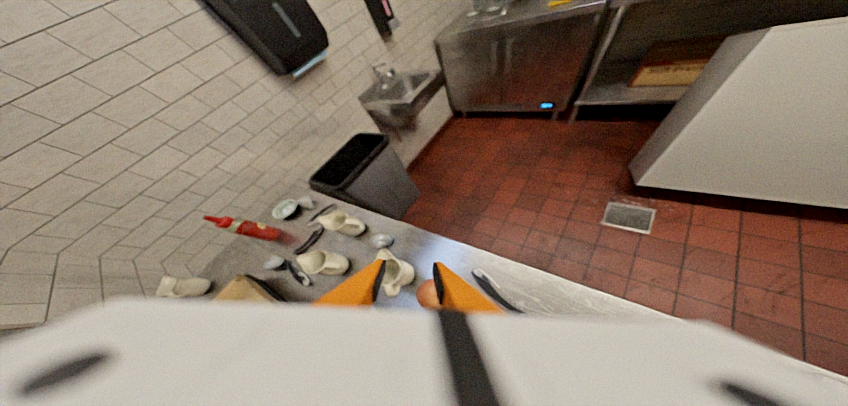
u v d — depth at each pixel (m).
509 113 1.983
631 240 1.087
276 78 0.867
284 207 0.723
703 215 1.051
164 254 0.811
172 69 0.650
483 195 1.541
